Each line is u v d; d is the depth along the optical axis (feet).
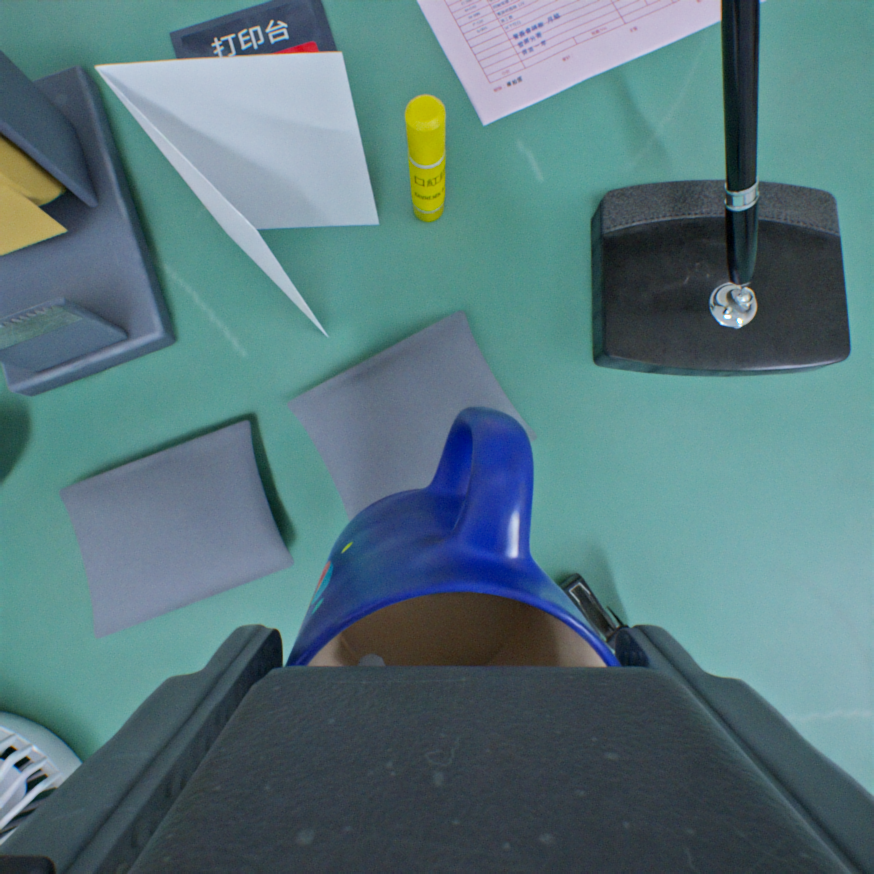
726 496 0.969
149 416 1.037
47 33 1.174
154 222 1.097
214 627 0.974
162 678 0.965
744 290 0.880
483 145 1.090
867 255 1.022
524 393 1.012
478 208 1.071
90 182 1.023
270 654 0.395
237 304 1.063
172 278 1.077
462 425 0.528
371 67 1.127
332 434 0.936
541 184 1.072
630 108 1.088
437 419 0.914
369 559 0.413
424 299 1.048
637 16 1.115
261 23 1.100
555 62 1.106
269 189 0.948
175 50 1.100
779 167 1.056
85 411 1.044
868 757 0.898
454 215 1.071
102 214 1.025
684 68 1.096
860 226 1.031
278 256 1.074
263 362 1.043
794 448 0.976
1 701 0.972
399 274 1.058
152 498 0.920
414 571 0.350
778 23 1.101
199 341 1.055
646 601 0.949
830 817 0.208
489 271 1.050
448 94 1.110
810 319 0.921
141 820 0.222
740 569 0.950
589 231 1.054
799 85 1.079
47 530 1.014
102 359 0.992
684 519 0.966
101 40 1.165
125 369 1.053
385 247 1.067
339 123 0.786
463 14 1.135
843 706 0.911
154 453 1.026
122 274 1.005
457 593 0.639
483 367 0.956
